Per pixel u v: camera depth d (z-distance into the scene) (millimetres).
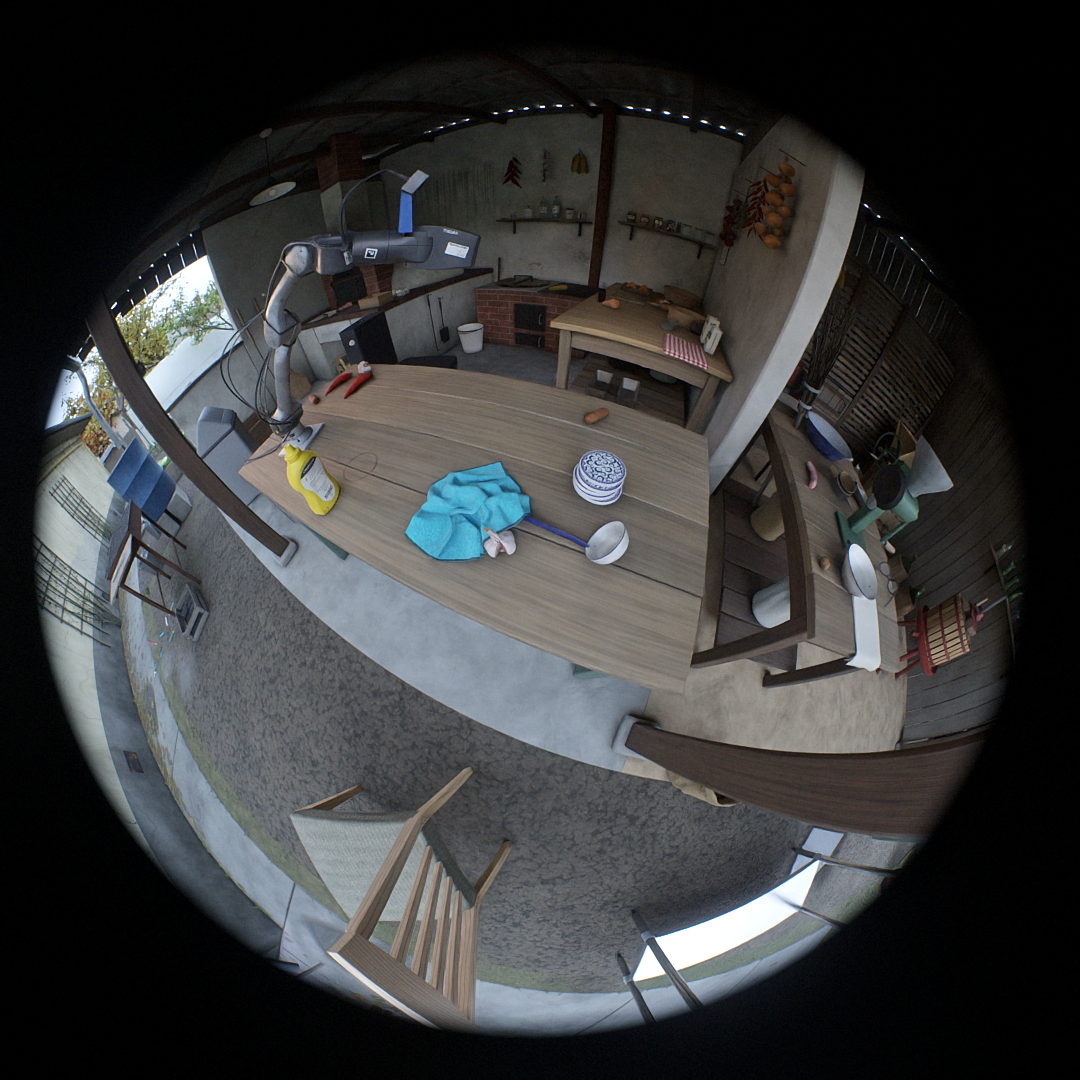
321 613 1157
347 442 679
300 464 436
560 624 448
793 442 770
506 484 589
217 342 3133
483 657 1108
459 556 500
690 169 660
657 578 490
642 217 1305
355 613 1173
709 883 439
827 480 680
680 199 1018
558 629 444
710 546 1391
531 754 908
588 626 446
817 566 498
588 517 554
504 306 2199
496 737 942
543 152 909
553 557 509
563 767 879
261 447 709
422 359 1605
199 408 1191
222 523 1425
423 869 291
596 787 828
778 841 471
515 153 948
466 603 463
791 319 474
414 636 1139
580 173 1086
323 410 785
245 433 1305
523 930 381
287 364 428
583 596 473
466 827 720
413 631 1150
